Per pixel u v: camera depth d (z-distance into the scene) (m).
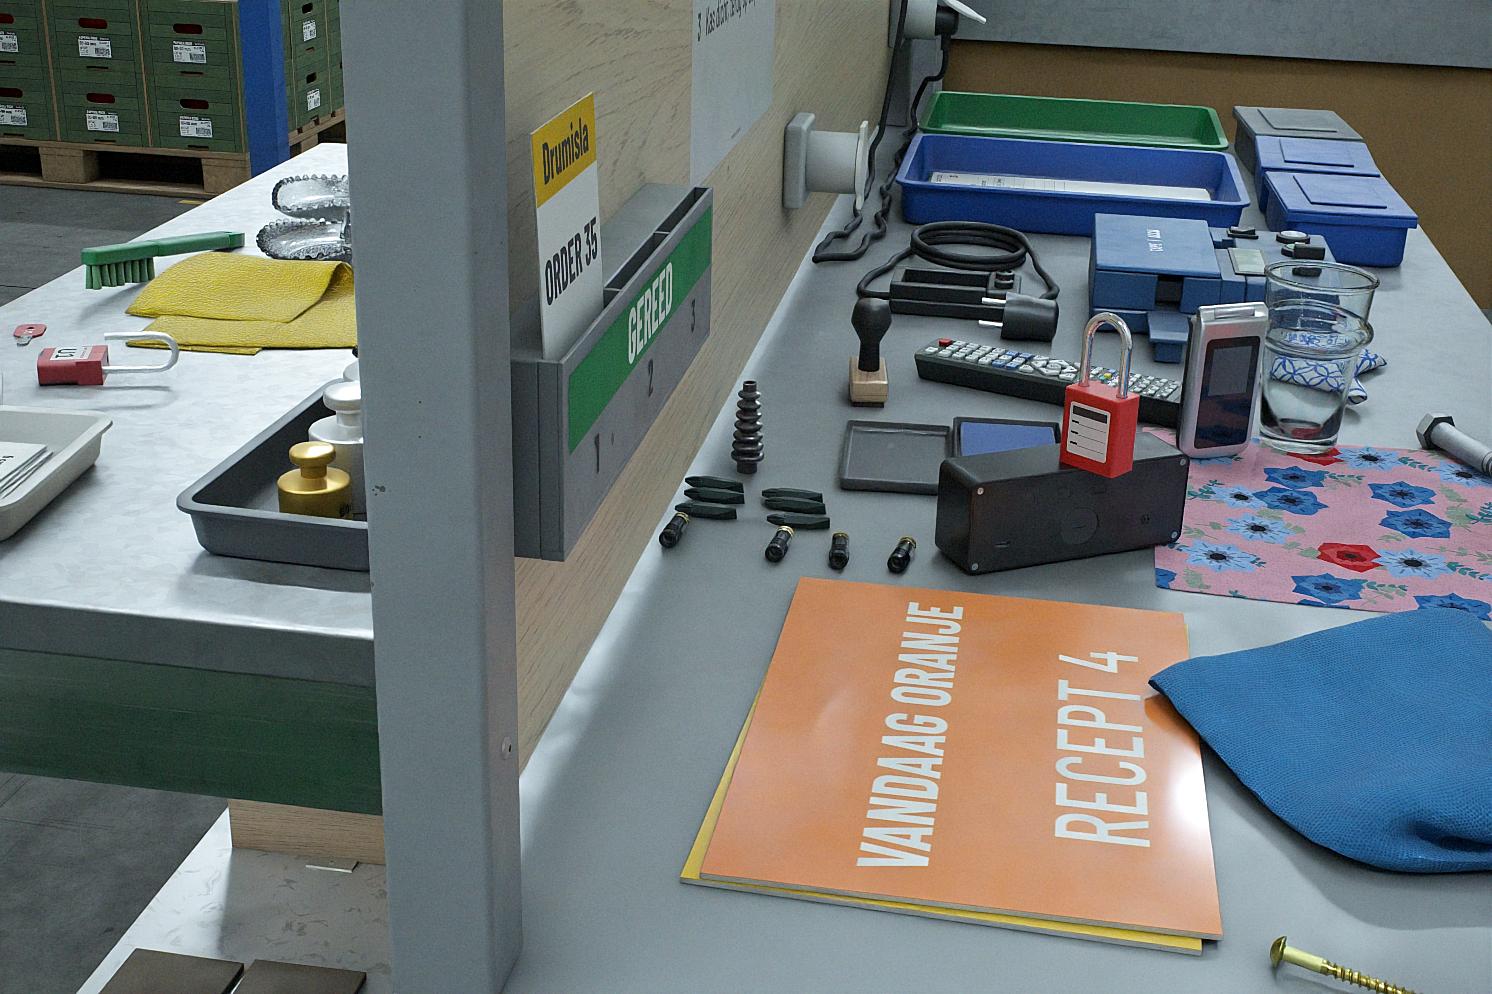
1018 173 2.009
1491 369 1.437
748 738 0.854
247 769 1.135
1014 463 1.050
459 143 0.553
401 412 0.589
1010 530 1.042
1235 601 1.025
